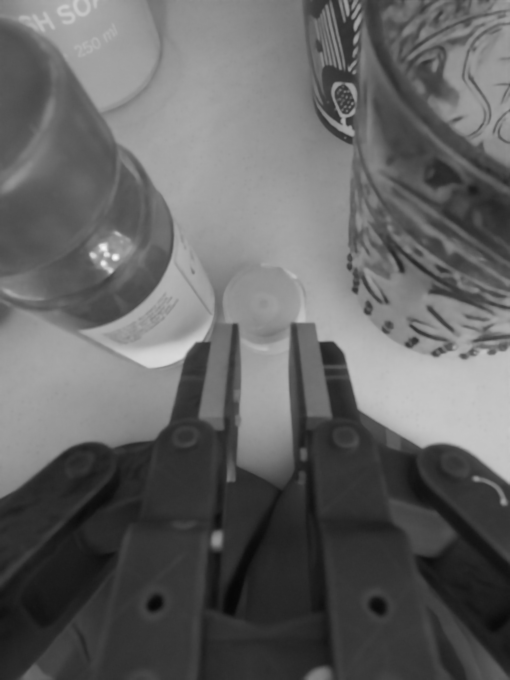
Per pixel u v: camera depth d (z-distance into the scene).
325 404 0.090
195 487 0.073
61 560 0.083
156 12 0.201
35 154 0.059
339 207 0.164
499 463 0.134
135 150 0.182
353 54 0.128
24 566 0.064
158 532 0.062
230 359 0.103
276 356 0.151
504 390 0.140
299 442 0.092
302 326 0.113
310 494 0.087
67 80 0.063
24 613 0.067
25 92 0.062
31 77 0.062
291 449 0.142
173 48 0.194
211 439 0.082
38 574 0.081
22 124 0.060
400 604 0.053
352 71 0.134
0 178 0.058
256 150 0.175
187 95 0.186
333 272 0.157
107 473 0.076
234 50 0.190
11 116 0.061
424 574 0.082
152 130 0.184
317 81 0.155
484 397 0.140
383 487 0.073
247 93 0.183
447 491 0.072
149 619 0.052
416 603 0.053
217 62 0.189
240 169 0.173
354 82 0.138
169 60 0.193
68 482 0.074
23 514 0.070
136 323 0.105
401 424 0.141
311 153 0.171
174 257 0.103
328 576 0.056
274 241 0.163
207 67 0.189
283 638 0.057
